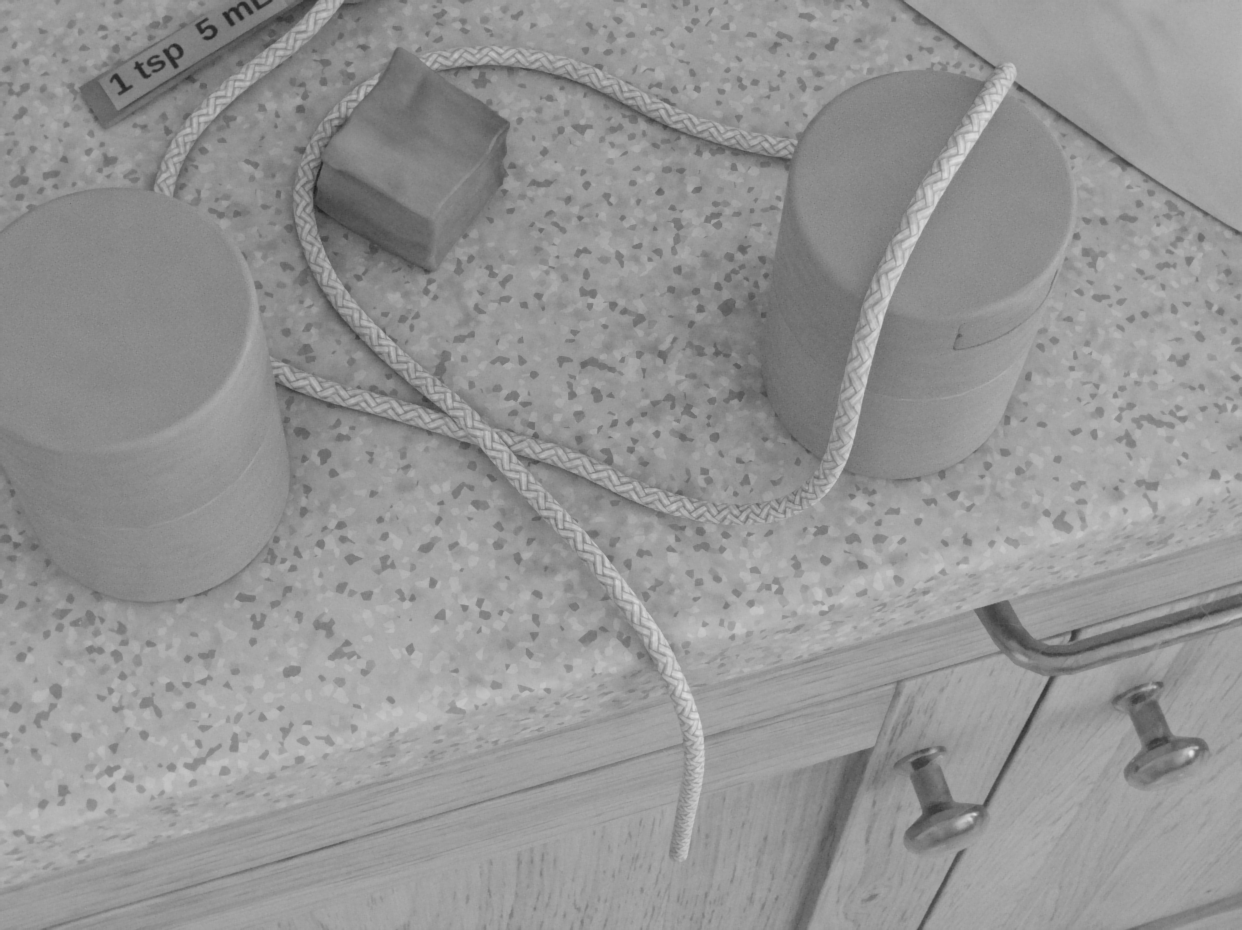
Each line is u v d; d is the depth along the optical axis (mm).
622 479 590
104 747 562
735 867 947
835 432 536
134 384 510
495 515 591
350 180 598
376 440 599
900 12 660
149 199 529
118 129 636
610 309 617
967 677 792
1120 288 624
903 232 520
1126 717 897
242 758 563
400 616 579
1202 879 1257
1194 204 636
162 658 572
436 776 717
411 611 579
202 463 524
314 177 627
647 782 787
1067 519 596
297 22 652
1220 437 607
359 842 750
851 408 530
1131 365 615
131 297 519
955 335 531
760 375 610
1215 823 1146
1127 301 623
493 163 614
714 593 584
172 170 625
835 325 542
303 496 591
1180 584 775
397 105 603
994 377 560
